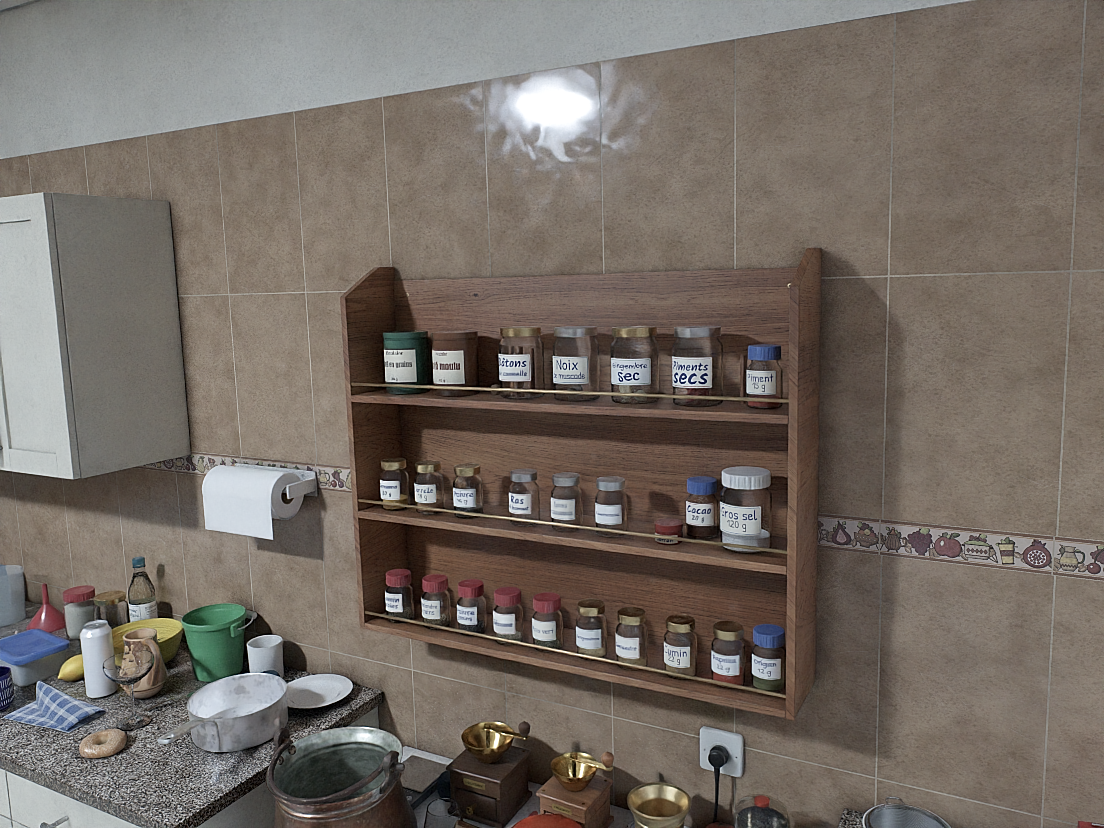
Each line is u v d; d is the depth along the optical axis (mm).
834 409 1462
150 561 2400
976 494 1374
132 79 2177
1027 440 1330
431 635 1748
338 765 1758
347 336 1742
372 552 1837
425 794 1803
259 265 2053
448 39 1725
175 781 1685
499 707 1886
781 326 1478
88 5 2219
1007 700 1393
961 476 1381
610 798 1780
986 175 1309
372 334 1808
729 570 1582
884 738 1495
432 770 1875
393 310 1865
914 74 1338
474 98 1715
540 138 1657
